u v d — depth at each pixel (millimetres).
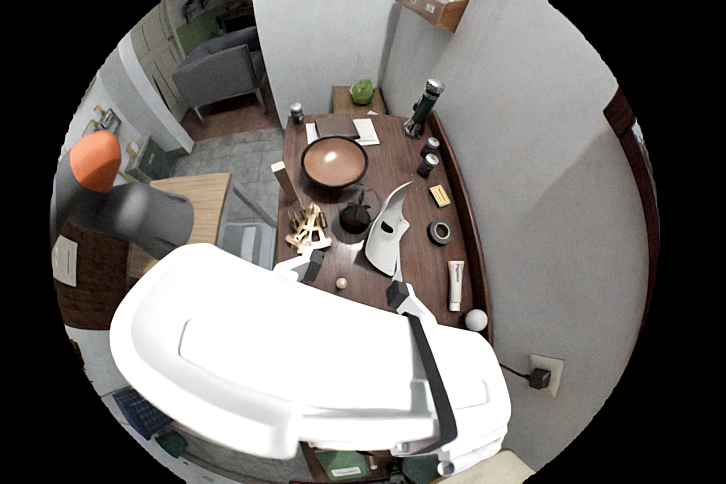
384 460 248
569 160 160
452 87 402
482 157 361
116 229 233
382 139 485
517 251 289
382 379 61
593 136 102
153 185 491
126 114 573
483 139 346
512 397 223
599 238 122
